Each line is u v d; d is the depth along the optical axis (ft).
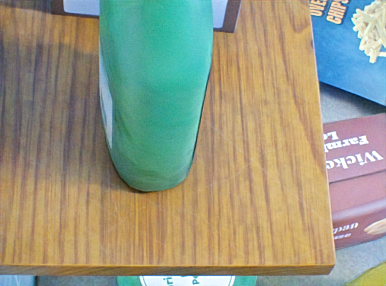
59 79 1.924
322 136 1.916
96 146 1.862
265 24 2.028
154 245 1.779
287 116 1.929
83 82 1.926
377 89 3.563
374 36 3.590
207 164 1.865
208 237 1.795
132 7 1.413
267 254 1.789
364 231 3.226
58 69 1.935
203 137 1.891
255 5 2.048
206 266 1.772
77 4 1.953
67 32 1.977
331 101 3.675
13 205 1.791
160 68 1.439
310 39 2.020
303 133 1.914
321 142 1.908
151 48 1.426
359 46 3.570
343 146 3.166
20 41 1.958
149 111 1.523
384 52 3.577
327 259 1.794
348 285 2.727
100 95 1.818
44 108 1.891
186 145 1.675
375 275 2.696
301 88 1.962
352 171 3.120
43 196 1.805
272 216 1.825
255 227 1.812
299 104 1.944
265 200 1.840
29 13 1.992
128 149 1.681
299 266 1.789
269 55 1.993
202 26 1.447
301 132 1.915
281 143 1.900
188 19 1.421
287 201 1.843
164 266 1.766
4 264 1.738
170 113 1.533
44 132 1.867
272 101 1.942
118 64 1.481
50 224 1.780
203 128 1.900
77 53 1.956
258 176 1.862
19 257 1.745
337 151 3.154
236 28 2.017
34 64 1.936
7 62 1.933
